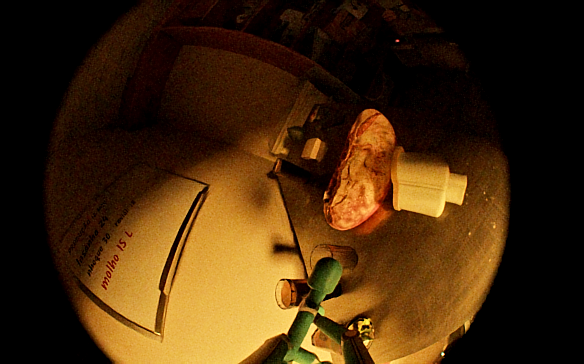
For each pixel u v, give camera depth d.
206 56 0.789
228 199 0.663
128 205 0.304
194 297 0.246
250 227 0.578
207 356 0.120
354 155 0.235
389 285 0.151
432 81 0.355
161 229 0.339
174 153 0.757
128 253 0.203
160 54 0.456
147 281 0.191
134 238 0.249
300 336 0.056
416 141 0.167
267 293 0.357
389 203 0.217
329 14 0.516
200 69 0.863
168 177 0.545
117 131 0.551
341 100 1.090
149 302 0.152
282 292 0.242
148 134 0.780
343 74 0.785
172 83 0.857
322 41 0.581
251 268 0.415
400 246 0.166
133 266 0.190
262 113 1.257
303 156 0.602
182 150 0.841
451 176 0.066
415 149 0.170
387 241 0.196
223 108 1.163
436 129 0.114
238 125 1.291
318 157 0.533
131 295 0.128
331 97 0.915
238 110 1.203
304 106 0.959
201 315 0.214
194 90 0.982
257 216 0.660
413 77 0.573
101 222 0.176
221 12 0.356
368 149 0.211
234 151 1.281
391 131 0.195
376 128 0.204
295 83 1.108
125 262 0.177
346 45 0.567
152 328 0.102
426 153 0.101
